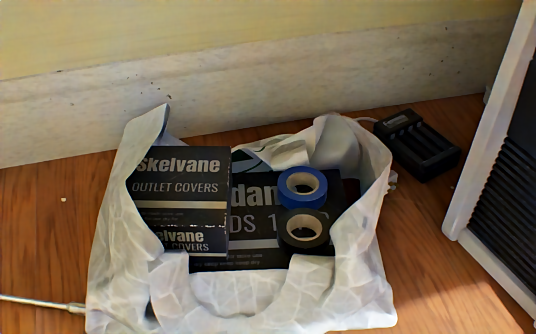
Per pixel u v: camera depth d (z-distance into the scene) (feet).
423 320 2.267
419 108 3.246
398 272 2.437
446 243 2.550
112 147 2.963
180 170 2.299
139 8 2.572
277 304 2.187
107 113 2.825
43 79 2.644
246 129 3.095
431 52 3.083
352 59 2.987
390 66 3.077
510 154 2.188
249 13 2.730
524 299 2.245
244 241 2.306
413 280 2.407
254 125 3.107
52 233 2.567
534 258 2.191
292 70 2.939
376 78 3.106
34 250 2.495
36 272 2.410
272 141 2.836
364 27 2.940
